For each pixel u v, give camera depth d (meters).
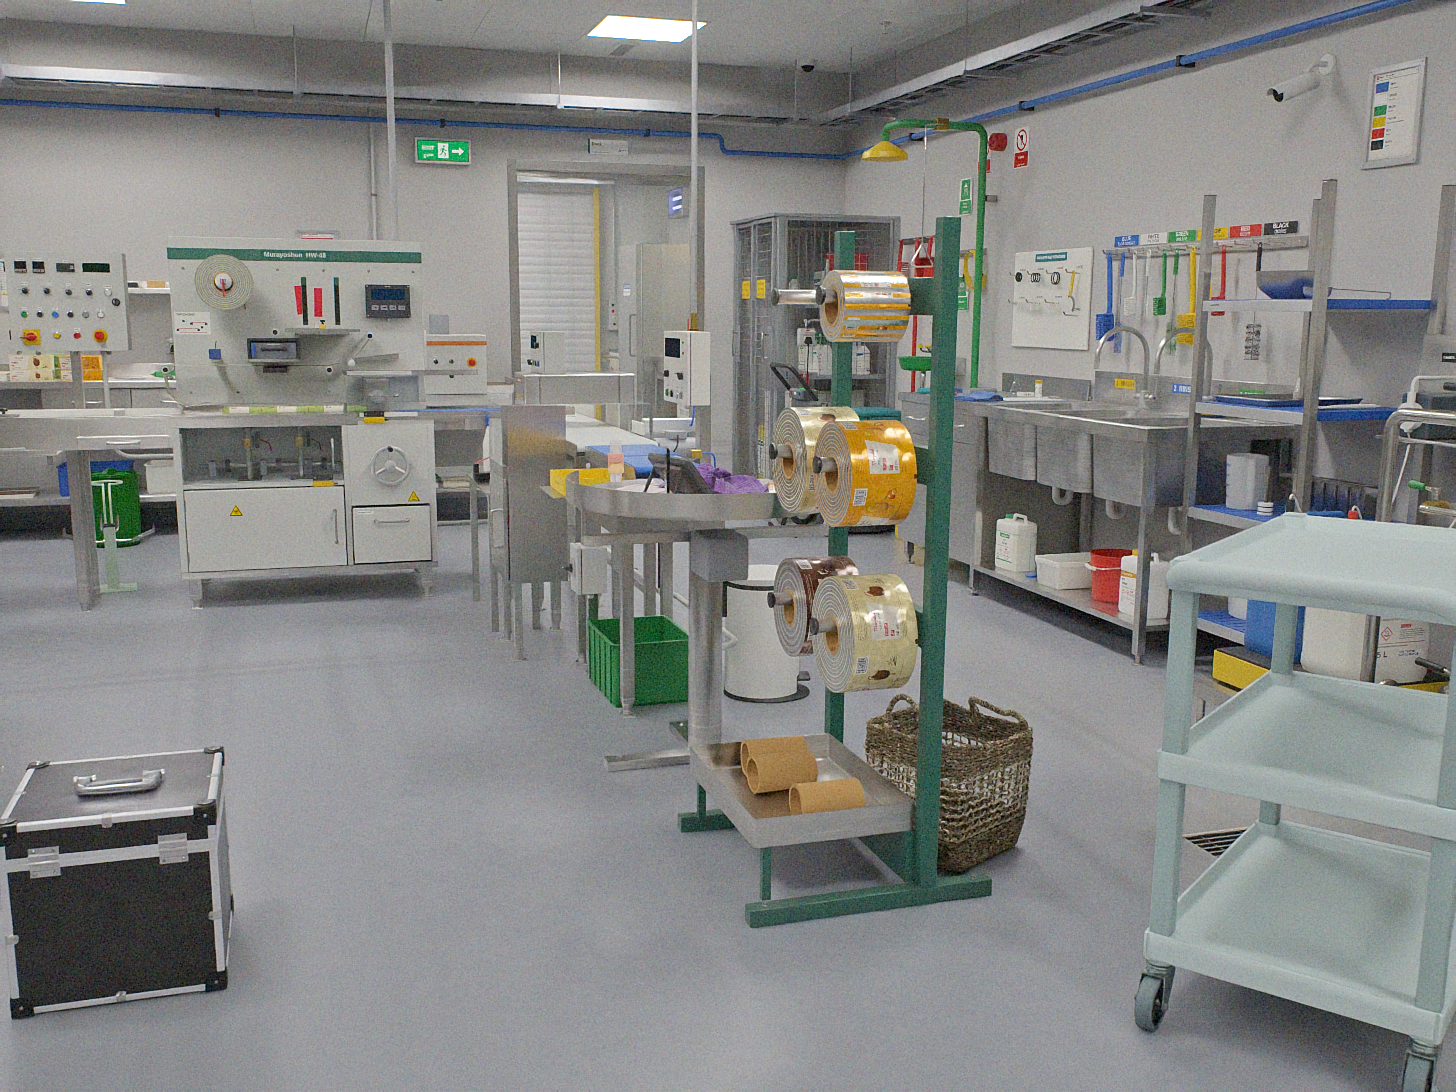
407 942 2.817
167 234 7.977
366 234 8.311
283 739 4.141
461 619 5.768
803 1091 2.288
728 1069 2.353
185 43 7.696
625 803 3.623
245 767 3.886
